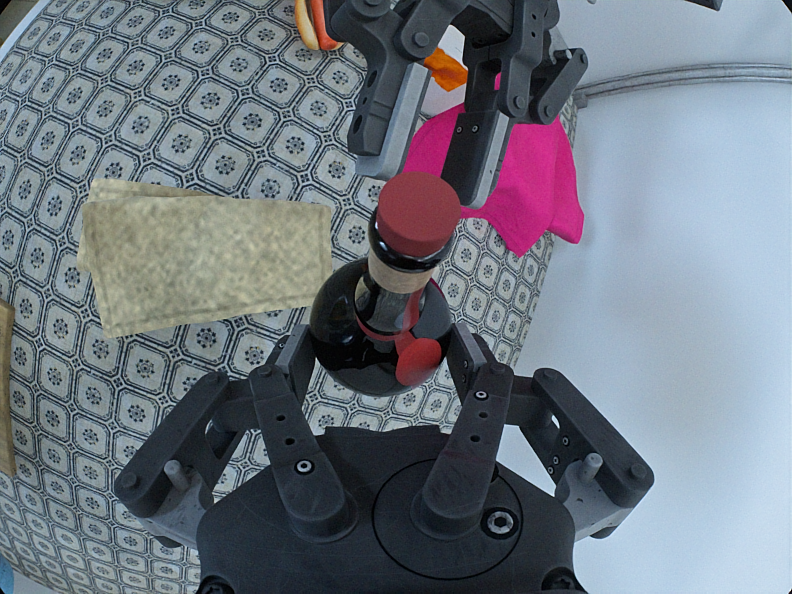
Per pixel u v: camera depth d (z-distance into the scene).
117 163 0.174
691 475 0.207
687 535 0.170
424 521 0.050
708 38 0.192
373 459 0.068
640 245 0.374
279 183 0.262
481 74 0.101
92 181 0.161
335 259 0.303
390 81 0.075
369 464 0.066
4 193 0.098
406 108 0.078
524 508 0.052
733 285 0.235
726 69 0.207
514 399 0.097
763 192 0.195
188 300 0.226
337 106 0.277
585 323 0.417
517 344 0.486
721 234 0.260
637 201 0.393
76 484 0.159
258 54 0.221
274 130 0.249
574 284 0.454
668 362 0.292
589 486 0.060
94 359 0.183
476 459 0.060
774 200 0.178
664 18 0.230
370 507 0.055
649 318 0.334
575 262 0.465
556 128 0.342
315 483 0.051
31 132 0.104
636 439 0.290
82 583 0.123
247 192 0.247
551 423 0.101
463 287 0.400
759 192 0.202
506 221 0.392
